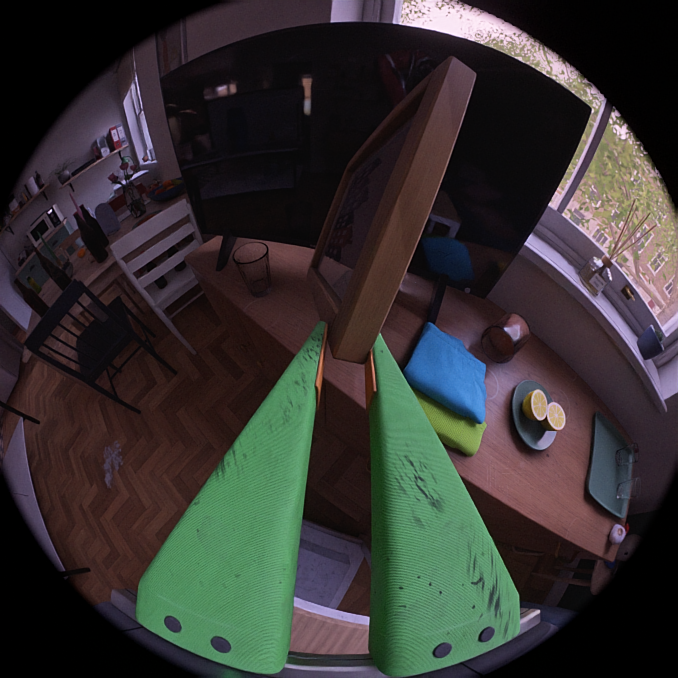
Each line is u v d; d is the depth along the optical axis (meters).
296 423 0.060
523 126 0.126
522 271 0.384
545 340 0.434
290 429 0.059
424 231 0.331
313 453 0.981
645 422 0.204
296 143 0.254
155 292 0.880
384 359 0.086
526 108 0.102
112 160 1.123
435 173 0.062
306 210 0.363
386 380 0.077
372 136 0.127
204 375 1.144
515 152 0.162
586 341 0.333
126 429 0.894
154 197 0.801
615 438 0.261
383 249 0.073
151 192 0.853
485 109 0.133
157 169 1.240
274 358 0.530
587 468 0.242
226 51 0.102
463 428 0.291
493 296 0.484
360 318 0.084
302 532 0.668
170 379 1.106
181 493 0.783
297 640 0.131
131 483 0.735
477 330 0.419
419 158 0.058
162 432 0.935
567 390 0.349
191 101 0.176
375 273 0.076
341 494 0.883
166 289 0.892
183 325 1.316
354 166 0.188
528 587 0.450
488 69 0.081
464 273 0.368
